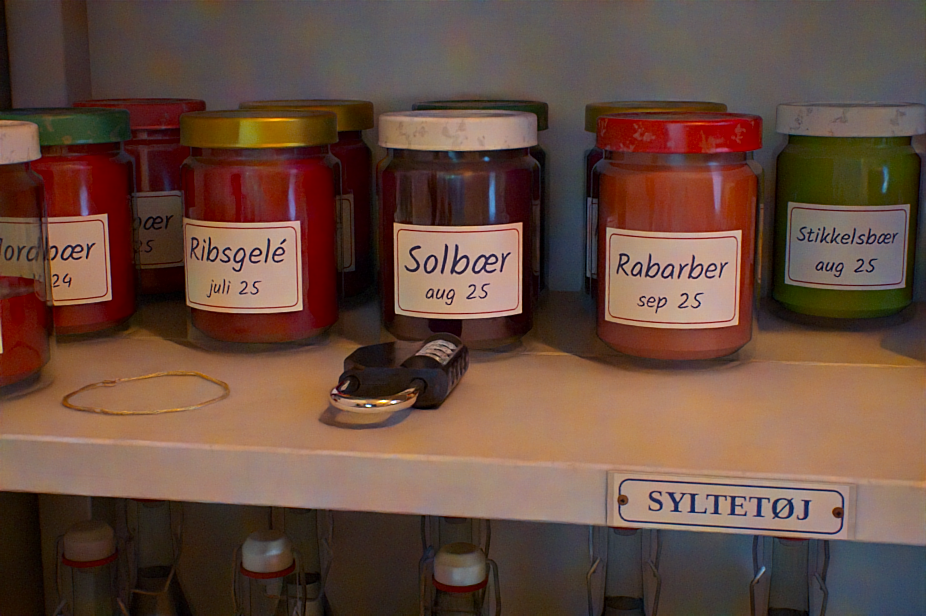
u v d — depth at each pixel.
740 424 0.506
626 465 0.459
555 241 0.773
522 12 0.752
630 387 0.560
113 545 0.687
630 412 0.523
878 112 0.642
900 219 0.653
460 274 0.590
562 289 0.777
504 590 0.818
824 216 0.654
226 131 0.596
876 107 0.643
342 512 0.828
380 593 0.833
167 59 0.794
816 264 0.660
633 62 0.746
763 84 0.736
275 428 0.504
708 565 0.792
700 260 0.567
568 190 0.766
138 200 0.718
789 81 0.733
